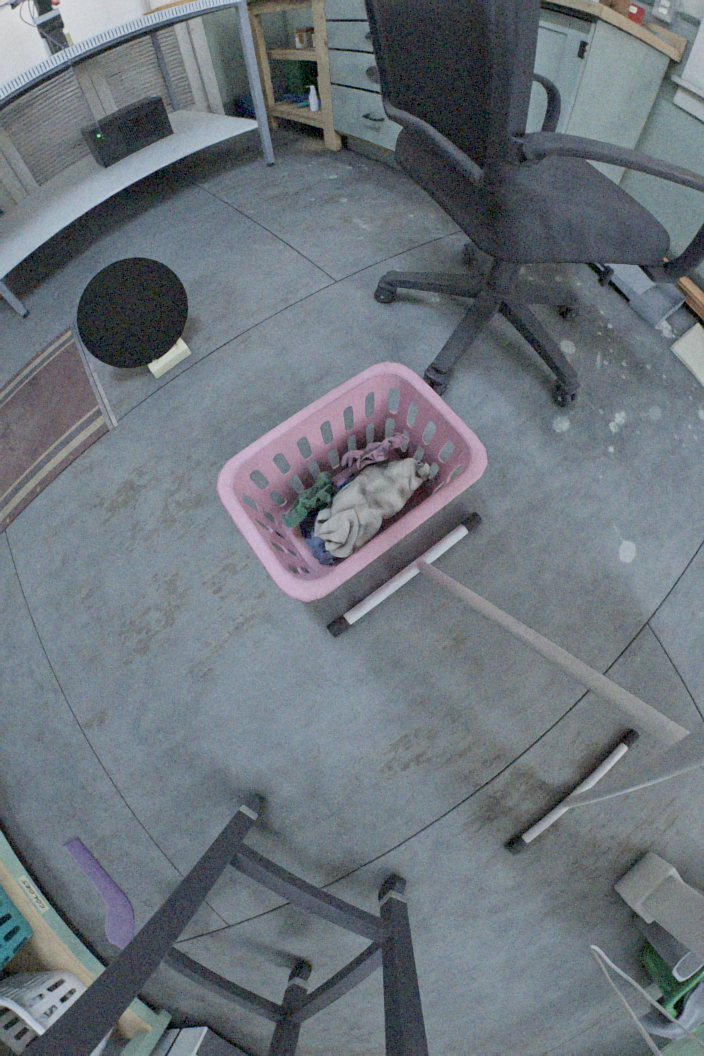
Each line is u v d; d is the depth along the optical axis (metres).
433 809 0.648
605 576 0.754
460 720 0.695
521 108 0.225
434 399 0.624
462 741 0.683
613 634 0.720
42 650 0.747
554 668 0.711
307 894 0.438
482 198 0.429
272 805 0.659
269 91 1.149
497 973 0.498
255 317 0.963
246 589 0.775
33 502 0.850
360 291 0.976
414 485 0.710
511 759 0.667
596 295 0.976
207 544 0.802
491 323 0.935
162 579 0.786
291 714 0.709
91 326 0.743
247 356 0.927
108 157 1.002
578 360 0.902
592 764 0.649
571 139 0.237
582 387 0.878
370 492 0.707
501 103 0.229
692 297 0.903
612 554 0.766
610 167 0.763
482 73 0.213
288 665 0.734
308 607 0.763
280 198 1.147
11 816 0.618
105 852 0.612
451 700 0.706
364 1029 0.448
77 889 0.570
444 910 0.574
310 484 0.790
